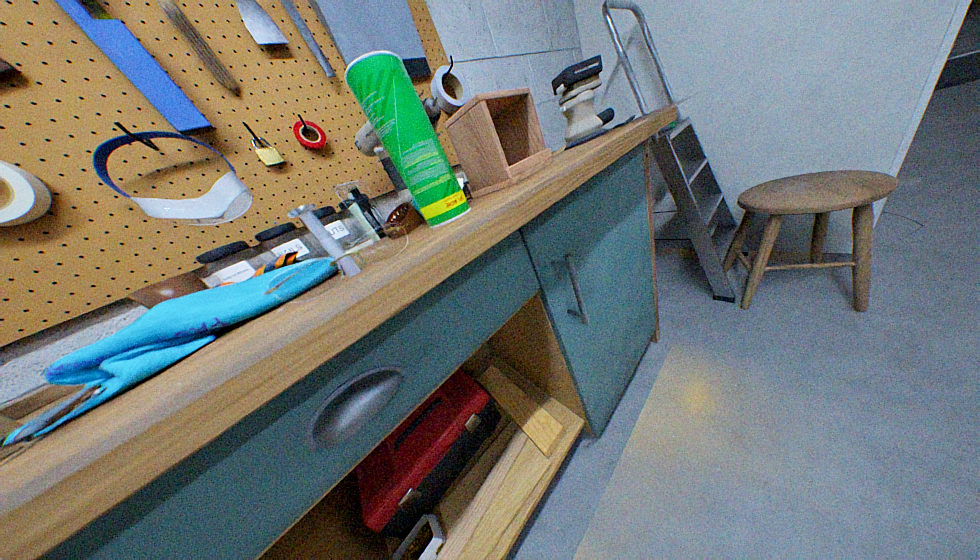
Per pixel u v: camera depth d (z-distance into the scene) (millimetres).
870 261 679
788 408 620
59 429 149
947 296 687
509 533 507
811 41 738
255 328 185
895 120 713
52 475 84
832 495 479
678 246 1408
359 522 552
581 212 437
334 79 569
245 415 138
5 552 96
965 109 1464
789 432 582
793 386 655
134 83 377
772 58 807
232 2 455
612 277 567
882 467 483
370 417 211
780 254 1070
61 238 378
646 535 533
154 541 156
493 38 857
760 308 891
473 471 633
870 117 739
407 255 202
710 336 875
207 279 497
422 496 572
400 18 605
